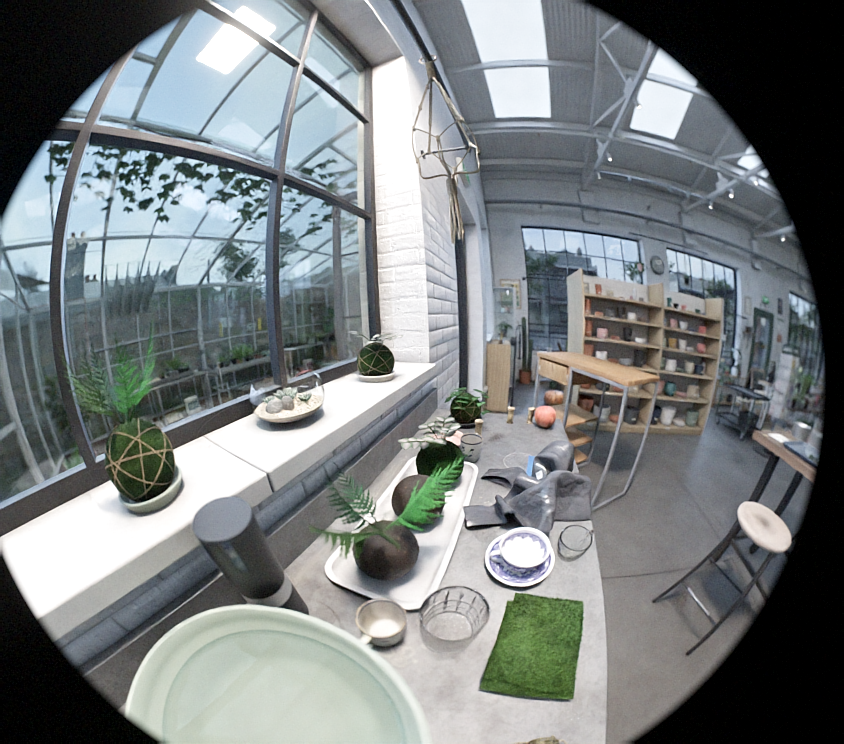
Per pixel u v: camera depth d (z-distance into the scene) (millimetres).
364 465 571
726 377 2195
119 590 79
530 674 111
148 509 176
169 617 121
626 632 389
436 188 1030
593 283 2288
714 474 929
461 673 153
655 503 1070
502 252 4346
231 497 215
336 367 820
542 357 1940
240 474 298
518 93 1657
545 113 1861
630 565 735
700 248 1935
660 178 1739
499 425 881
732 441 1124
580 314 2286
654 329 1888
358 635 222
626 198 2610
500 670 127
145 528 153
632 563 739
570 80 1020
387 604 239
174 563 172
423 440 567
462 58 1257
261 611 161
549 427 817
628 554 812
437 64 1178
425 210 892
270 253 529
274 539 320
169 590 150
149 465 186
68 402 142
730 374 1981
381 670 118
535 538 338
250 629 151
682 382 1874
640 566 688
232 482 277
